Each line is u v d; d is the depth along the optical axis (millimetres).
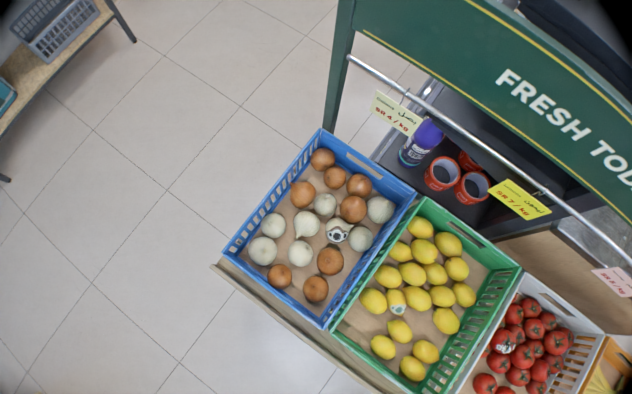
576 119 375
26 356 1398
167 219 1563
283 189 833
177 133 1666
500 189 621
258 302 774
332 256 768
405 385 717
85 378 1388
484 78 426
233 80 1740
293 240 835
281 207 855
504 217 797
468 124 618
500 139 612
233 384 1400
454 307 802
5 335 1416
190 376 1404
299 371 1417
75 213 1564
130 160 1630
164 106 1701
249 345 1439
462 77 451
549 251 754
